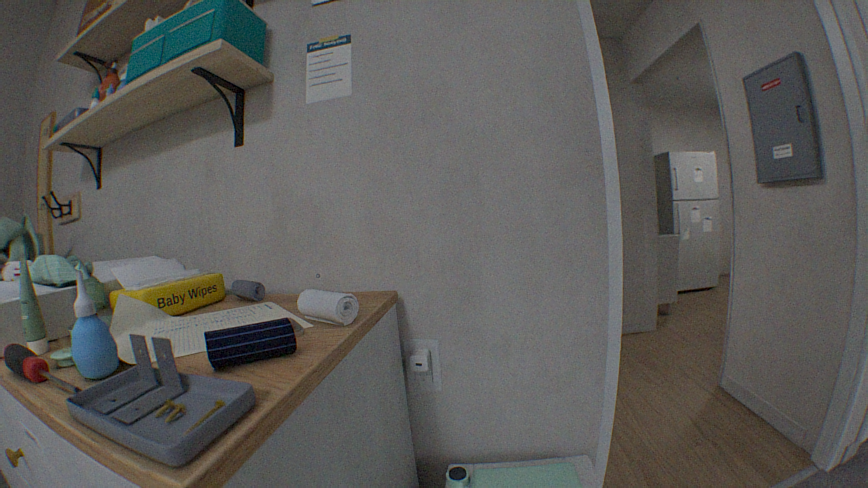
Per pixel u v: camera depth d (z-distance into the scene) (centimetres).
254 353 27.1
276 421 20.4
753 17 88.8
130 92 46.1
